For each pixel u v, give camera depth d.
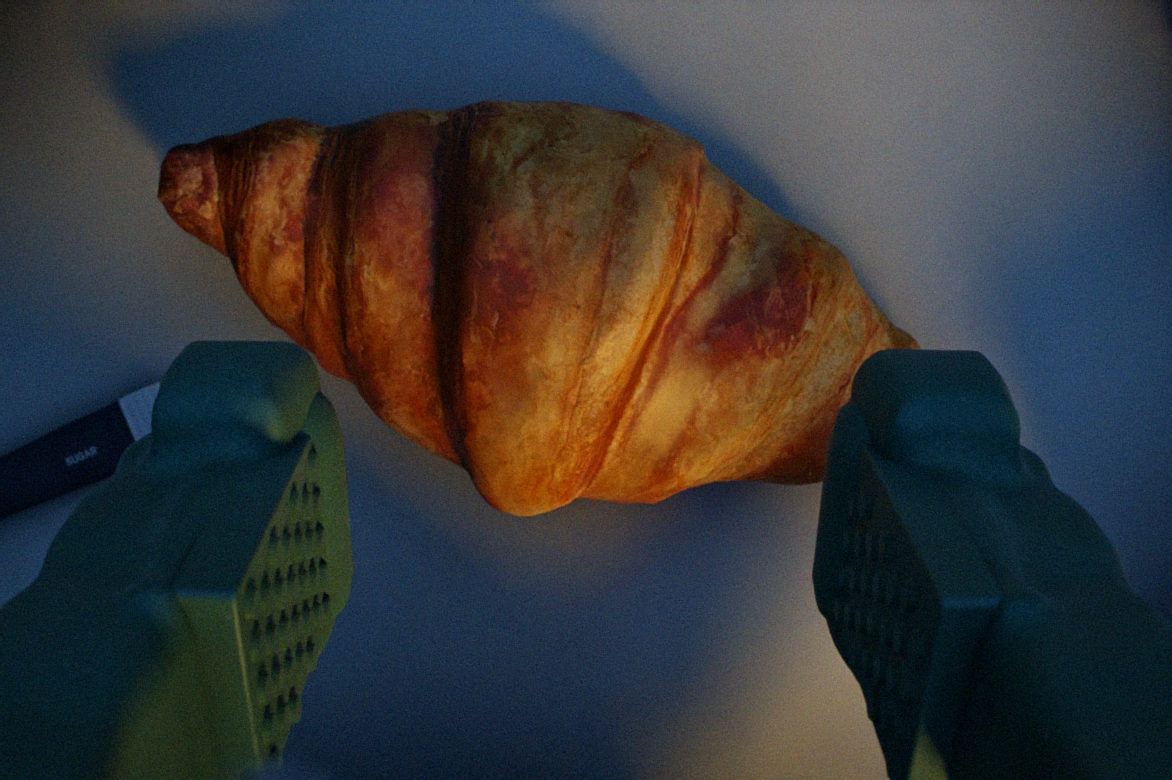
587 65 0.203
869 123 0.206
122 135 0.200
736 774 0.217
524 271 0.163
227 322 0.204
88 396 0.204
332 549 0.123
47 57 0.198
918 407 0.111
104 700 0.080
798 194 0.207
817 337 0.179
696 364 0.175
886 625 0.103
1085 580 0.096
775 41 0.204
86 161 0.200
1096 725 0.078
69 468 0.199
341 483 0.122
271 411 0.111
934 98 0.206
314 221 0.176
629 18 0.203
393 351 0.175
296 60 0.201
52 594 0.091
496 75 0.202
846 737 0.217
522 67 0.203
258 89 0.201
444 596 0.211
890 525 0.105
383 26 0.201
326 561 0.122
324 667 0.211
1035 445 0.213
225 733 0.095
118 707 0.080
